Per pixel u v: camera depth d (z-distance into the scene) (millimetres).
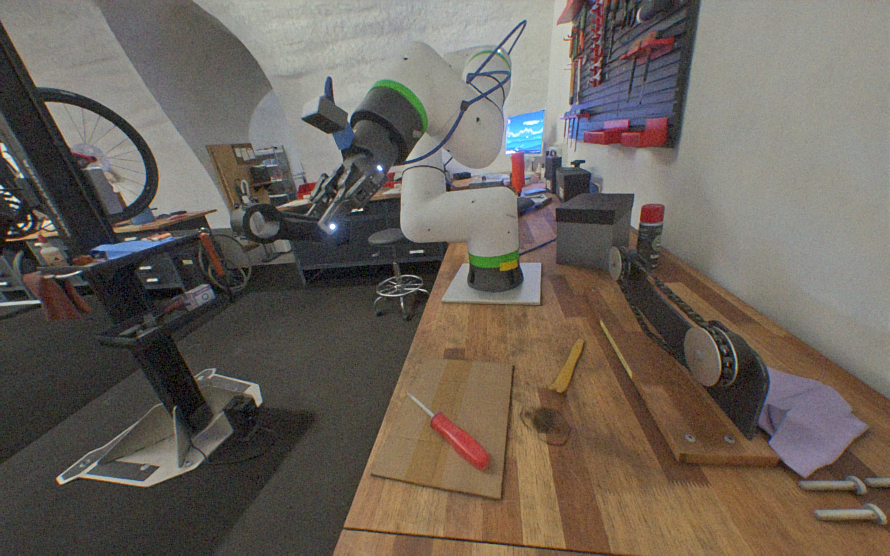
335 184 447
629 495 357
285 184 7851
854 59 458
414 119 472
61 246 3675
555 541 327
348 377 1901
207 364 2233
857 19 451
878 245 444
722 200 743
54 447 1695
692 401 437
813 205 531
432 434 460
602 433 431
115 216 1849
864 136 452
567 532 332
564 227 911
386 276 3311
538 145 2578
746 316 617
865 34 443
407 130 463
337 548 347
